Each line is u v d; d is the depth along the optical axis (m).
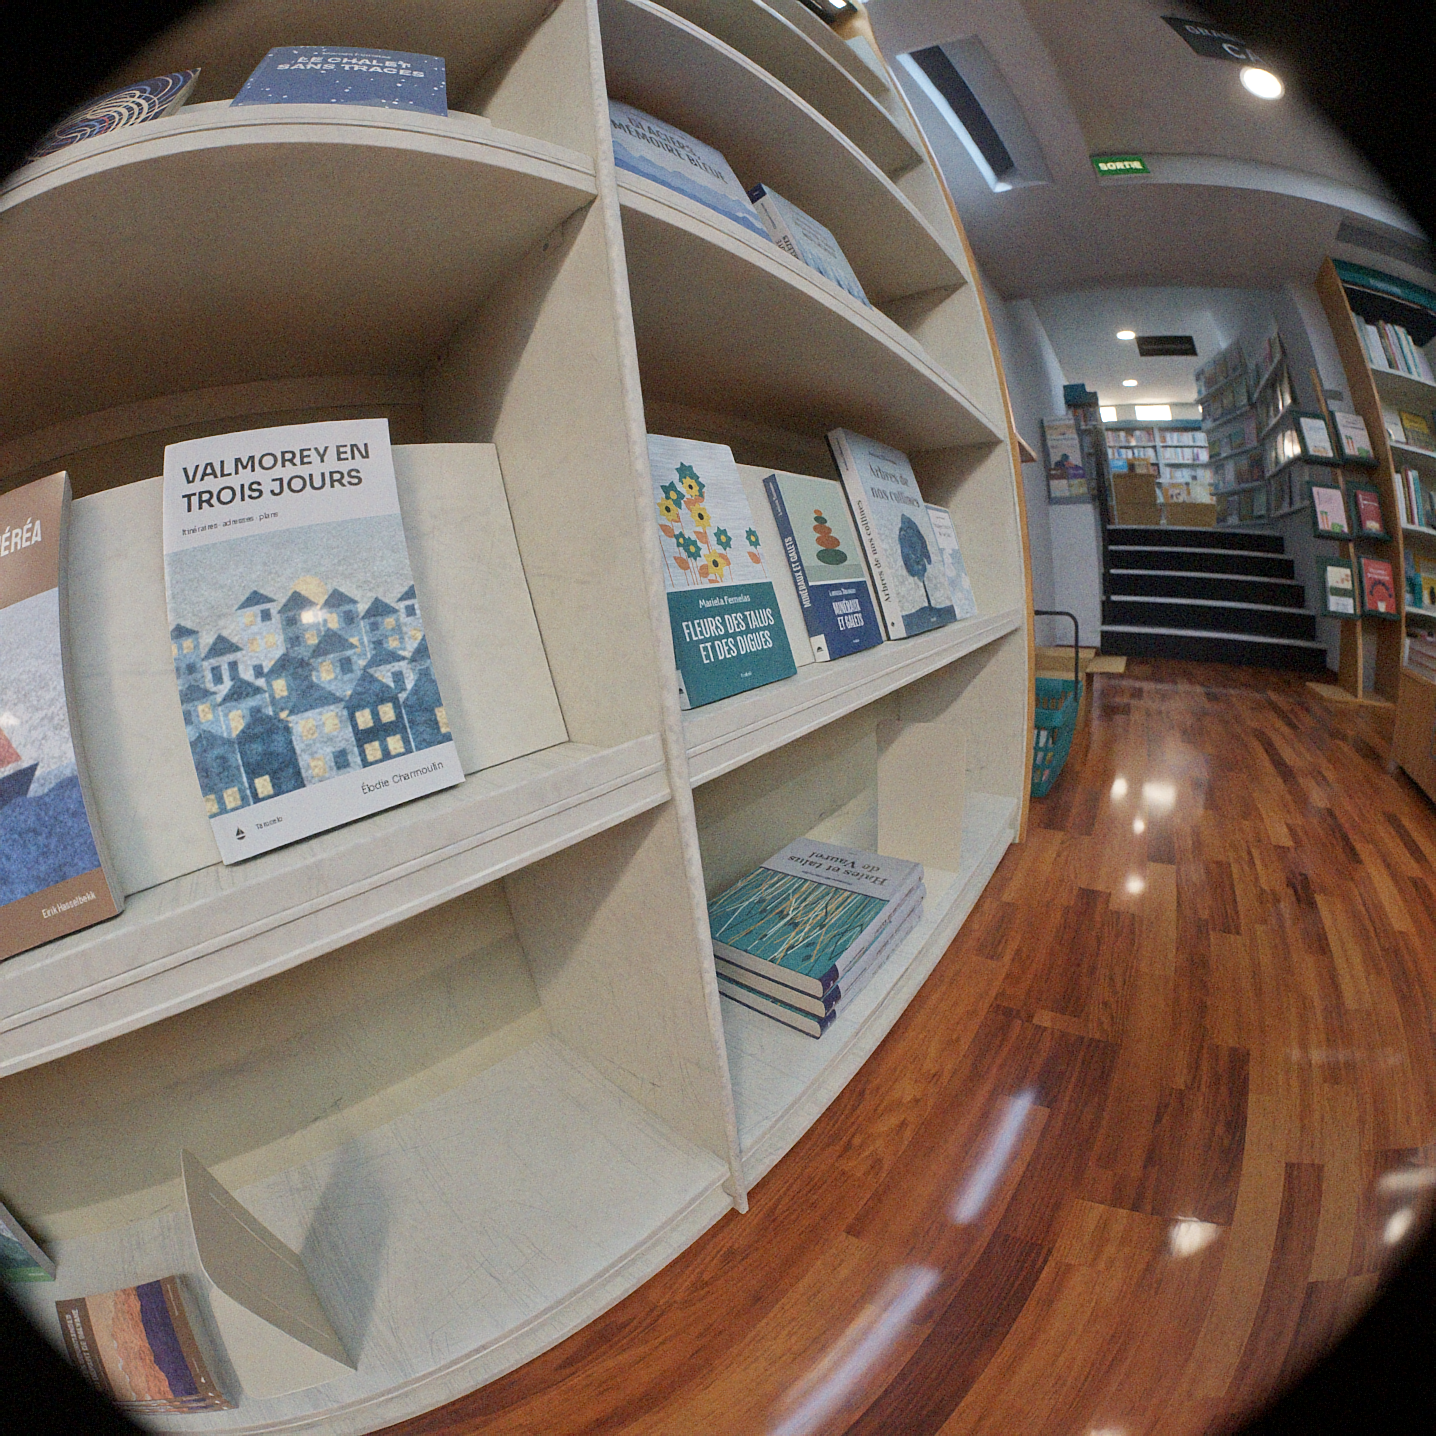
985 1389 0.151
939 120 0.922
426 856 0.192
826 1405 0.179
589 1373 0.223
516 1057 0.511
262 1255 0.174
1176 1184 0.257
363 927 0.173
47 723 0.117
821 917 0.574
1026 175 1.128
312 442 0.216
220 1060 0.292
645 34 0.198
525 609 0.323
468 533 0.299
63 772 0.122
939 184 0.641
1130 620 2.863
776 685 0.434
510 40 0.175
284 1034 0.340
